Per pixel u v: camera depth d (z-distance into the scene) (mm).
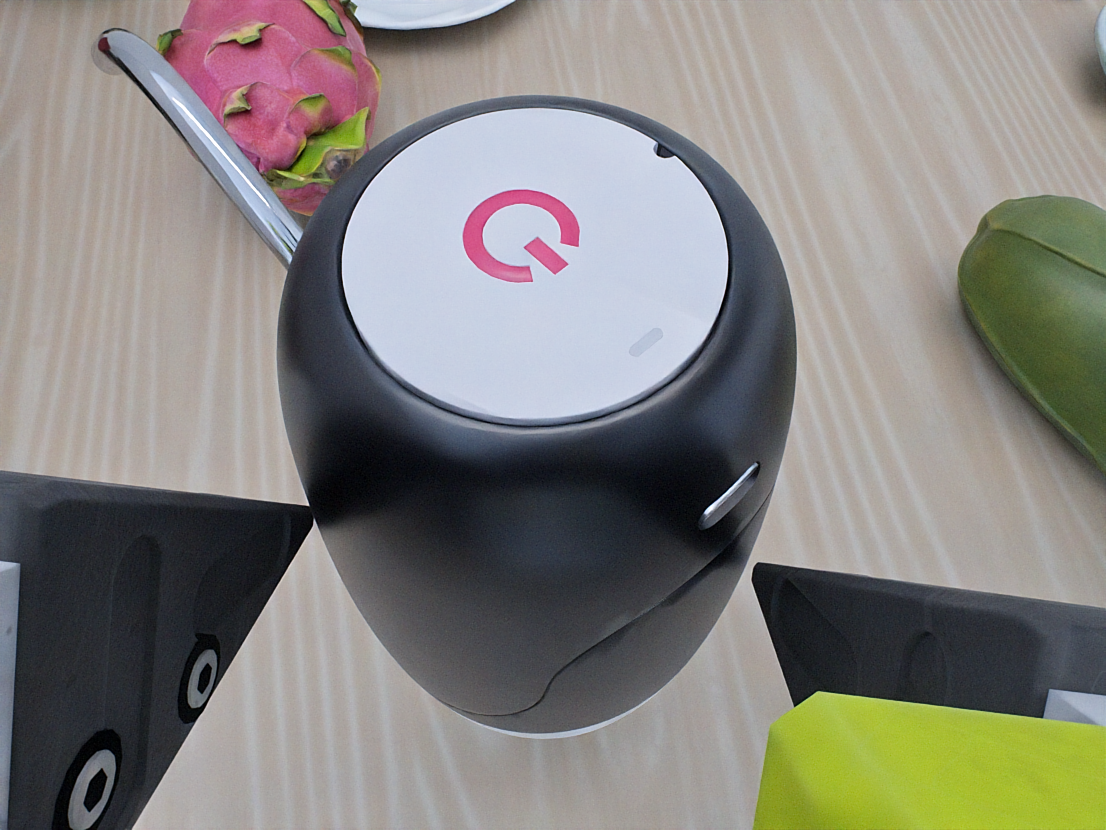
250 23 247
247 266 298
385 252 75
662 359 70
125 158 317
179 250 299
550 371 69
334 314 72
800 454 280
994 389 298
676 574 82
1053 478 283
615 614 84
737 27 378
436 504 70
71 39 344
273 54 245
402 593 86
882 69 372
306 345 73
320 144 242
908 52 379
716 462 72
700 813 227
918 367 300
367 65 276
